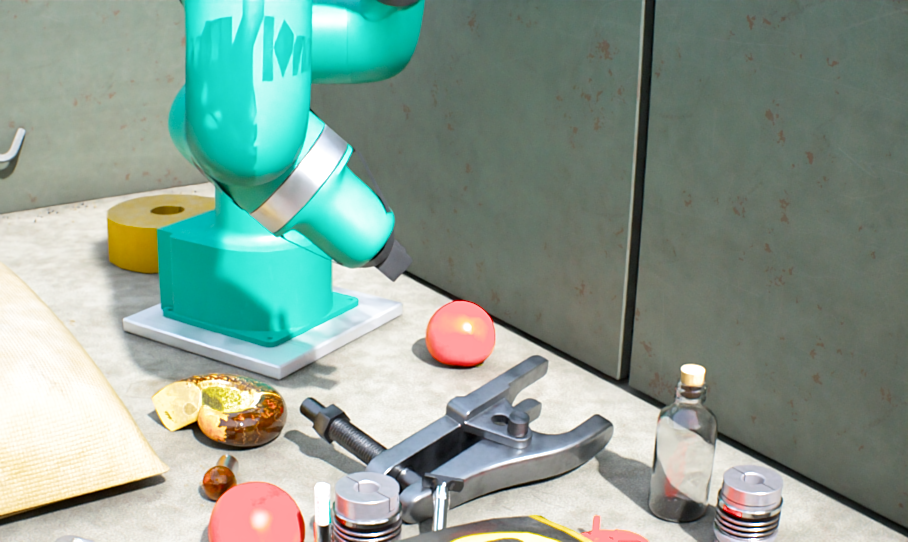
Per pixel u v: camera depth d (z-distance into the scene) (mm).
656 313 912
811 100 753
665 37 855
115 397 771
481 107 1057
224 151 694
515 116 1019
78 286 1146
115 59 1407
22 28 1328
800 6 746
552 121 979
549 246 1009
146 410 891
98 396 757
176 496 770
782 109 775
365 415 898
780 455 824
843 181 742
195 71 689
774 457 830
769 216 801
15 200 1382
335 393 933
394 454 763
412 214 1181
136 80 1431
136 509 751
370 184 1240
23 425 716
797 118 765
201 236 1019
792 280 792
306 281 1010
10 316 812
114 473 747
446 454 796
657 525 751
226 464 779
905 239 708
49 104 1374
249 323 1003
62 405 735
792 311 796
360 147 1245
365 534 680
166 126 1471
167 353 997
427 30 1108
